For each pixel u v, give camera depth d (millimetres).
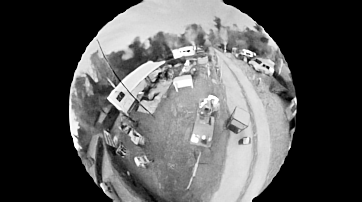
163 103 4523
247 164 1184
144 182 1600
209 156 2058
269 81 2832
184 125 3188
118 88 3091
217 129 2633
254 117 2195
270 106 1860
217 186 1122
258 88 3027
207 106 2782
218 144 2249
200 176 1624
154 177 1830
